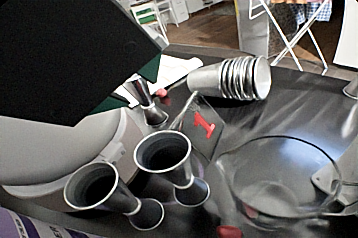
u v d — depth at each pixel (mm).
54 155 158
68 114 93
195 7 4274
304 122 279
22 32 51
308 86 337
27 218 117
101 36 68
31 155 149
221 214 209
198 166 265
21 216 114
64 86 78
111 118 199
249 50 2222
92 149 179
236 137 288
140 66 94
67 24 57
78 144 171
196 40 3012
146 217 203
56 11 52
